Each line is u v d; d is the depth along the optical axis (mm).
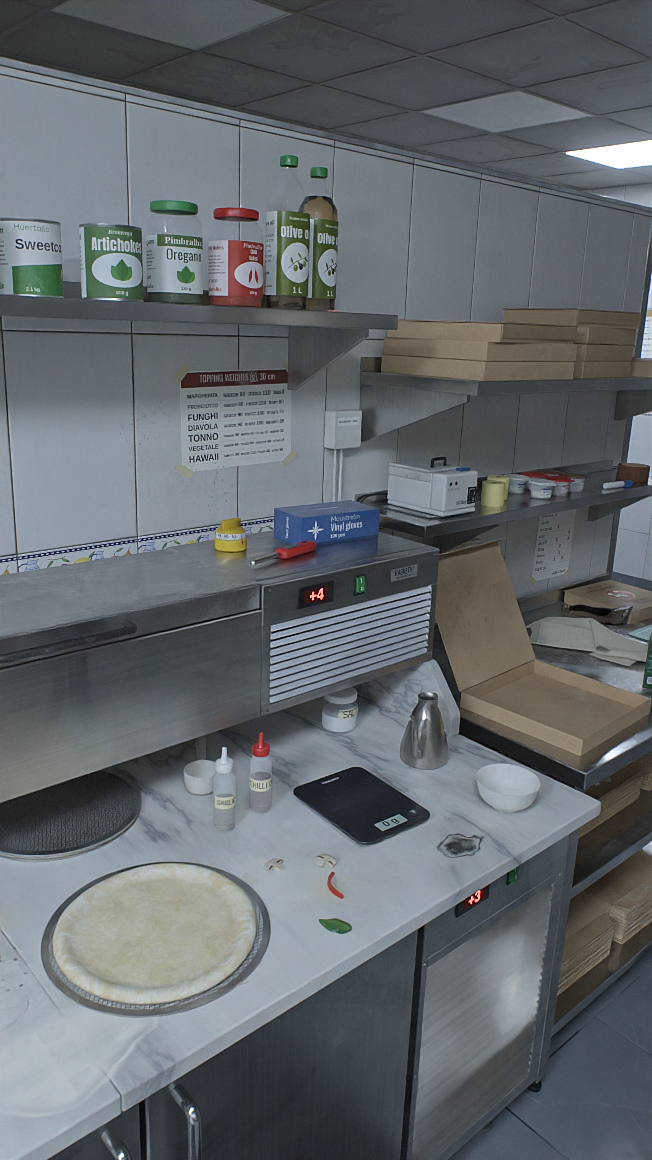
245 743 1816
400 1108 1489
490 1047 1707
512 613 2228
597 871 1956
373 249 2021
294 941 1236
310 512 1836
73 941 1207
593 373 2170
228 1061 1158
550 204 2415
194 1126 1069
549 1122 1952
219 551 1748
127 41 3129
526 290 2433
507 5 2655
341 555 1751
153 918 1261
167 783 1648
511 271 2370
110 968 1161
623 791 2186
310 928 1264
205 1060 1062
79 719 1342
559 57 3136
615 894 2320
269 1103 1239
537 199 2373
